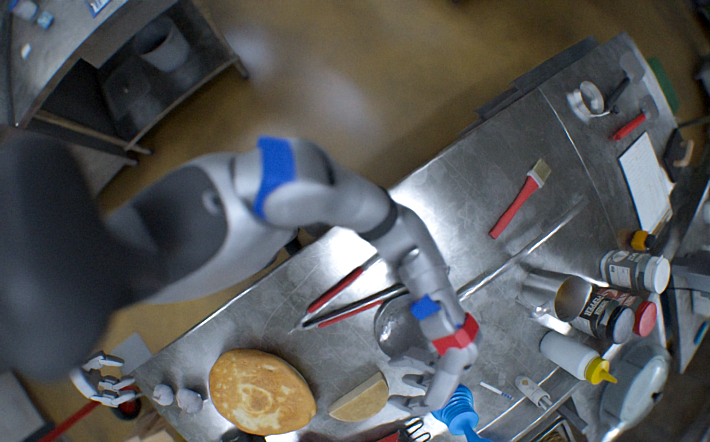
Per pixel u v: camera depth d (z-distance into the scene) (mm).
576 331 537
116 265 106
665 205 556
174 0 655
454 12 1397
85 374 337
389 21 1370
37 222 69
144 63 1045
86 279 85
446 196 506
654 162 550
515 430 463
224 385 438
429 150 1396
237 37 1310
